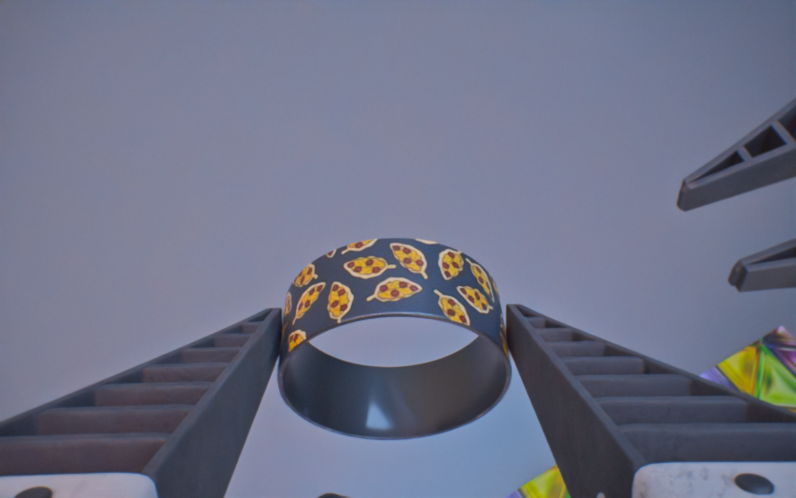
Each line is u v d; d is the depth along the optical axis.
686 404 0.122
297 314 0.185
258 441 0.359
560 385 0.138
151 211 0.439
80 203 0.438
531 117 0.527
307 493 0.346
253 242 0.433
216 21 0.558
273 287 0.414
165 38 0.539
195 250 0.425
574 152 0.509
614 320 0.424
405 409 0.221
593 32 0.598
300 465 0.353
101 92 0.498
